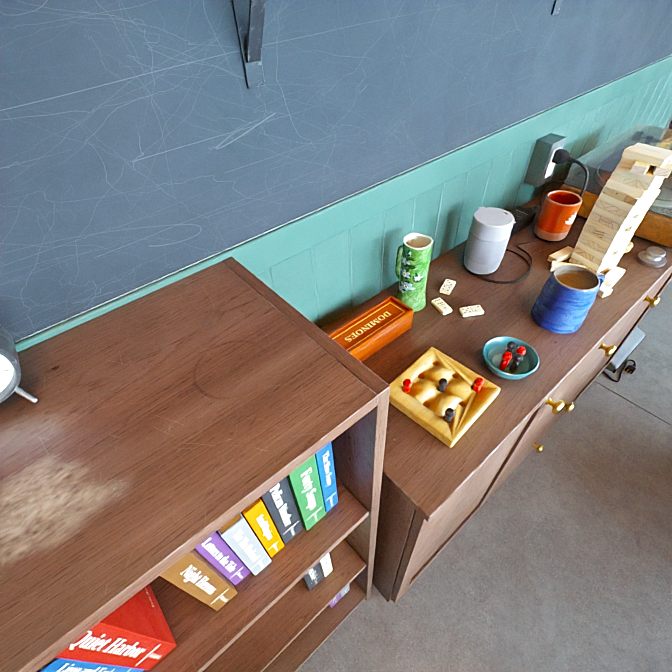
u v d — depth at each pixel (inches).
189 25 15.73
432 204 33.86
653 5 40.64
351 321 30.32
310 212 25.28
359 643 44.76
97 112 15.31
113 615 16.15
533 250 39.60
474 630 45.21
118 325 18.84
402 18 21.97
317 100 21.27
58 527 12.31
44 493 13.10
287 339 17.75
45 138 14.71
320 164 23.73
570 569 49.14
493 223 32.93
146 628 18.50
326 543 24.17
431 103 27.12
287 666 40.92
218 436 14.38
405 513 25.77
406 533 27.81
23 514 12.64
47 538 12.09
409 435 25.50
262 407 15.21
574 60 36.34
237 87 18.21
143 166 17.41
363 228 29.54
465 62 27.13
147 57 15.40
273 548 23.12
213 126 18.45
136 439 14.42
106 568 11.44
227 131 19.00
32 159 14.79
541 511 54.16
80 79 14.45
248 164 20.65
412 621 46.02
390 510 27.95
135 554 11.68
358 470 22.57
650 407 65.10
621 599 46.76
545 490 56.16
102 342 18.06
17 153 14.42
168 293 20.44
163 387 16.08
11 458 14.06
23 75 13.43
